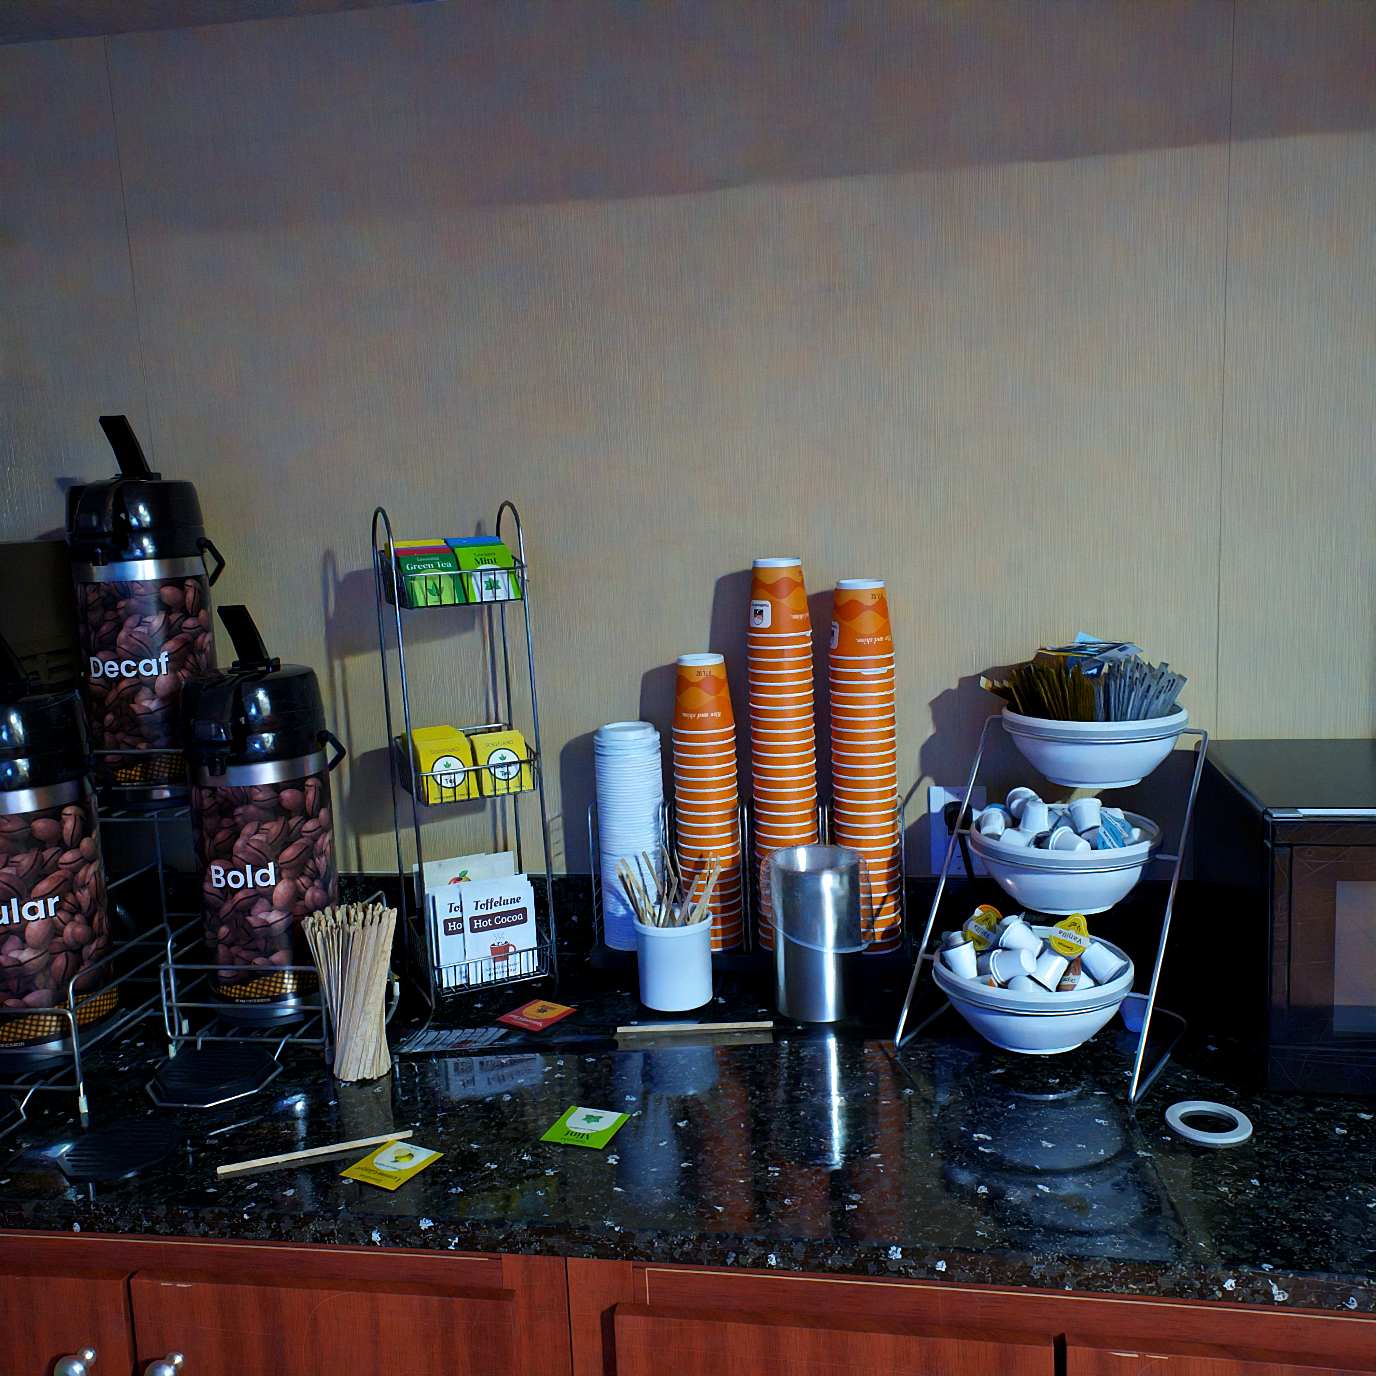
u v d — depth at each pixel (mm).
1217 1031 1440
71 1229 1206
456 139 1654
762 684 1589
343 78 1666
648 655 1716
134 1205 1191
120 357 1777
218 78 1693
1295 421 1538
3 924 1364
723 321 1632
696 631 1700
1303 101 1486
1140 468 1575
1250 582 1575
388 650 1777
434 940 1628
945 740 1667
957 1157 1201
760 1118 1288
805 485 1646
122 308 1765
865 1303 1113
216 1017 1521
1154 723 1426
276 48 1675
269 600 1795
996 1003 1310
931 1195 1140
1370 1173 1151
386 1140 1275
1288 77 1485
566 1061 1435
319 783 1487
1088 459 1584
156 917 1880
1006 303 1572
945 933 1434
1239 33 1486
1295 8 1473
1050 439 1588
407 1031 1535
